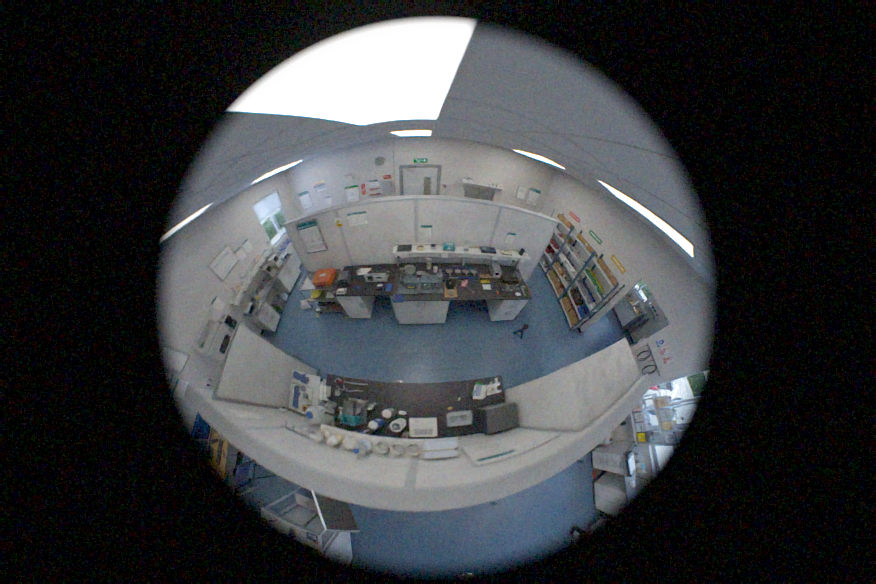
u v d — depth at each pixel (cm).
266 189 184.3
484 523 72.7
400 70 10.8
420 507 26.4
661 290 82.1
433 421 135.6
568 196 278.5
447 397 161.4
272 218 246.1
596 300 246.7
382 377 239.8
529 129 47.8
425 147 277.4
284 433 51.1
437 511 93.9
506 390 165.0
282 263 276.9
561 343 285.3
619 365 70.5
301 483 21.6
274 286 282.5
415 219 207.2
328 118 30.7
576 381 69.8
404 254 227.7
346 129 66.9
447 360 265.9
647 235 95.1
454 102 34.0
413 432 126.3
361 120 49.9
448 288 239.6
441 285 237.2
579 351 270.6
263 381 92.3
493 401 157.9
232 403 42.2
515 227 218.0
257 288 225.9
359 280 245.4
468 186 377.1
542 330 304.8
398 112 46.4
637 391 44.9
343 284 236.5
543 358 266.9
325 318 291.7
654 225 55.8
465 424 141.6
